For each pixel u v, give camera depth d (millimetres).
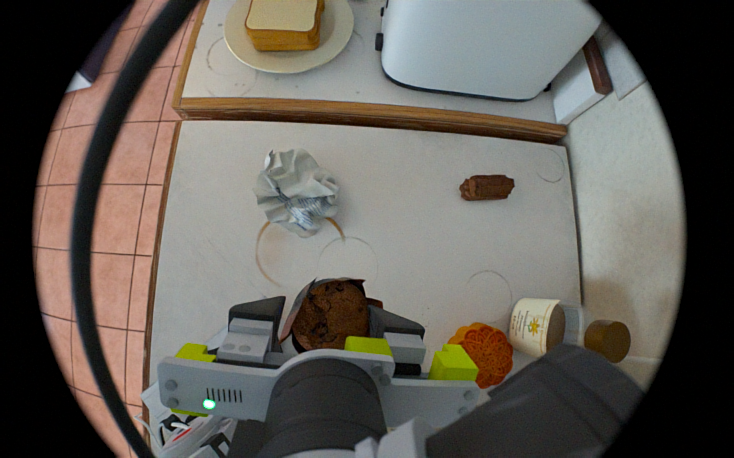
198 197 369
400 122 422
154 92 1358
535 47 302
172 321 341
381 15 388
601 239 358
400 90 408
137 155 1297
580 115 395
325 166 387
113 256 1211
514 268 380
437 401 143
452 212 387
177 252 355
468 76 363
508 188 378
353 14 428
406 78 382
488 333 332
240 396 129
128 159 1291
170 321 341
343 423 95
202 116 412
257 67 381
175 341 337
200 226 363
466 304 368
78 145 1286
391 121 420
